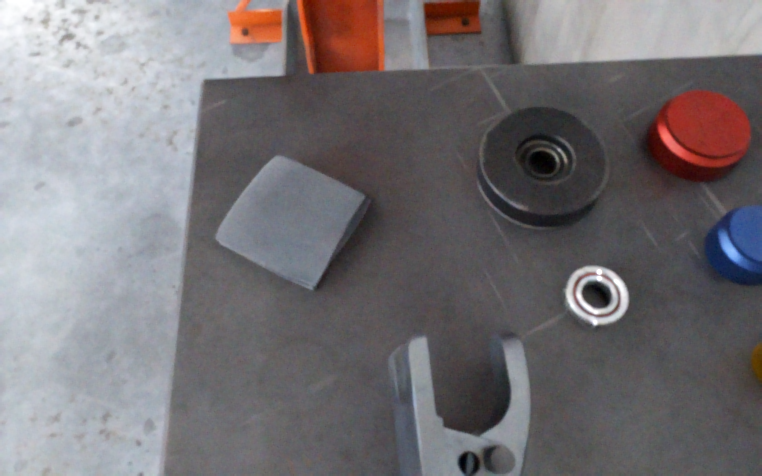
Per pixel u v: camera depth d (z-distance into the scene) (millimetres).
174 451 387
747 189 466
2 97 1600
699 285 432
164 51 1663
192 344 417
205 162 483
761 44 602
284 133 494
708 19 693
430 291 433
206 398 401
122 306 1340
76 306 1341
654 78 515
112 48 1670
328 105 506
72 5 1744
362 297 431
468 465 346
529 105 504
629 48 906
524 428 360
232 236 441
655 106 502
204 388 404
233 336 420
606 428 390
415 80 517
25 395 1257
